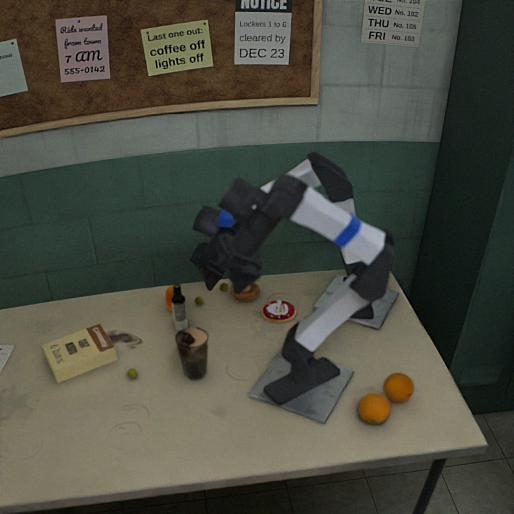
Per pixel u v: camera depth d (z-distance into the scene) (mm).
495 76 1378
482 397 2272
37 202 1822
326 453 1297
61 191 1806
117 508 2116
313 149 1808
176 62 1508
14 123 1576
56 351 1480
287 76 1583
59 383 1468
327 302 1217
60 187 1794
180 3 1366
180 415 1382
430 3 1417
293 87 1614
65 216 1883
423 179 1932
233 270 1158
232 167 1831
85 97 1554
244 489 2153
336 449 1304
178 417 1379
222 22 1427
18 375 1496
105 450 1322
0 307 2132
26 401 1432
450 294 1990
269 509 2095
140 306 1661
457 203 1799
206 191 1891
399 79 1624
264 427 1351
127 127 1668
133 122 1658
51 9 1320
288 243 2101
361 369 1466
